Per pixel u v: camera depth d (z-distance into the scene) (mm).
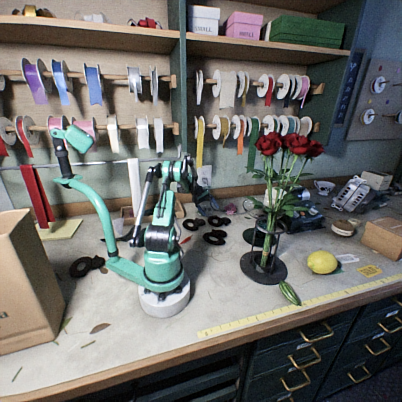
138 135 759
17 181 876
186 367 565
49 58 732
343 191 1014
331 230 905
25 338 441
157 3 752
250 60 915
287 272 664
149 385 642
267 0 803
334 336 719
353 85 1128
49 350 451
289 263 711
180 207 1020
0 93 734
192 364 567
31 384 394
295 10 882
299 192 975
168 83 870
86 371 416
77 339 473
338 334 721
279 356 660
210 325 507
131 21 682
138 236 464
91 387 406
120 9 731
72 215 992
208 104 952
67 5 689
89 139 551
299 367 649
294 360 707
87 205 993
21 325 425
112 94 830
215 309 547
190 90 905
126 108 865
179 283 524
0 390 380
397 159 1495
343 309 578
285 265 694
